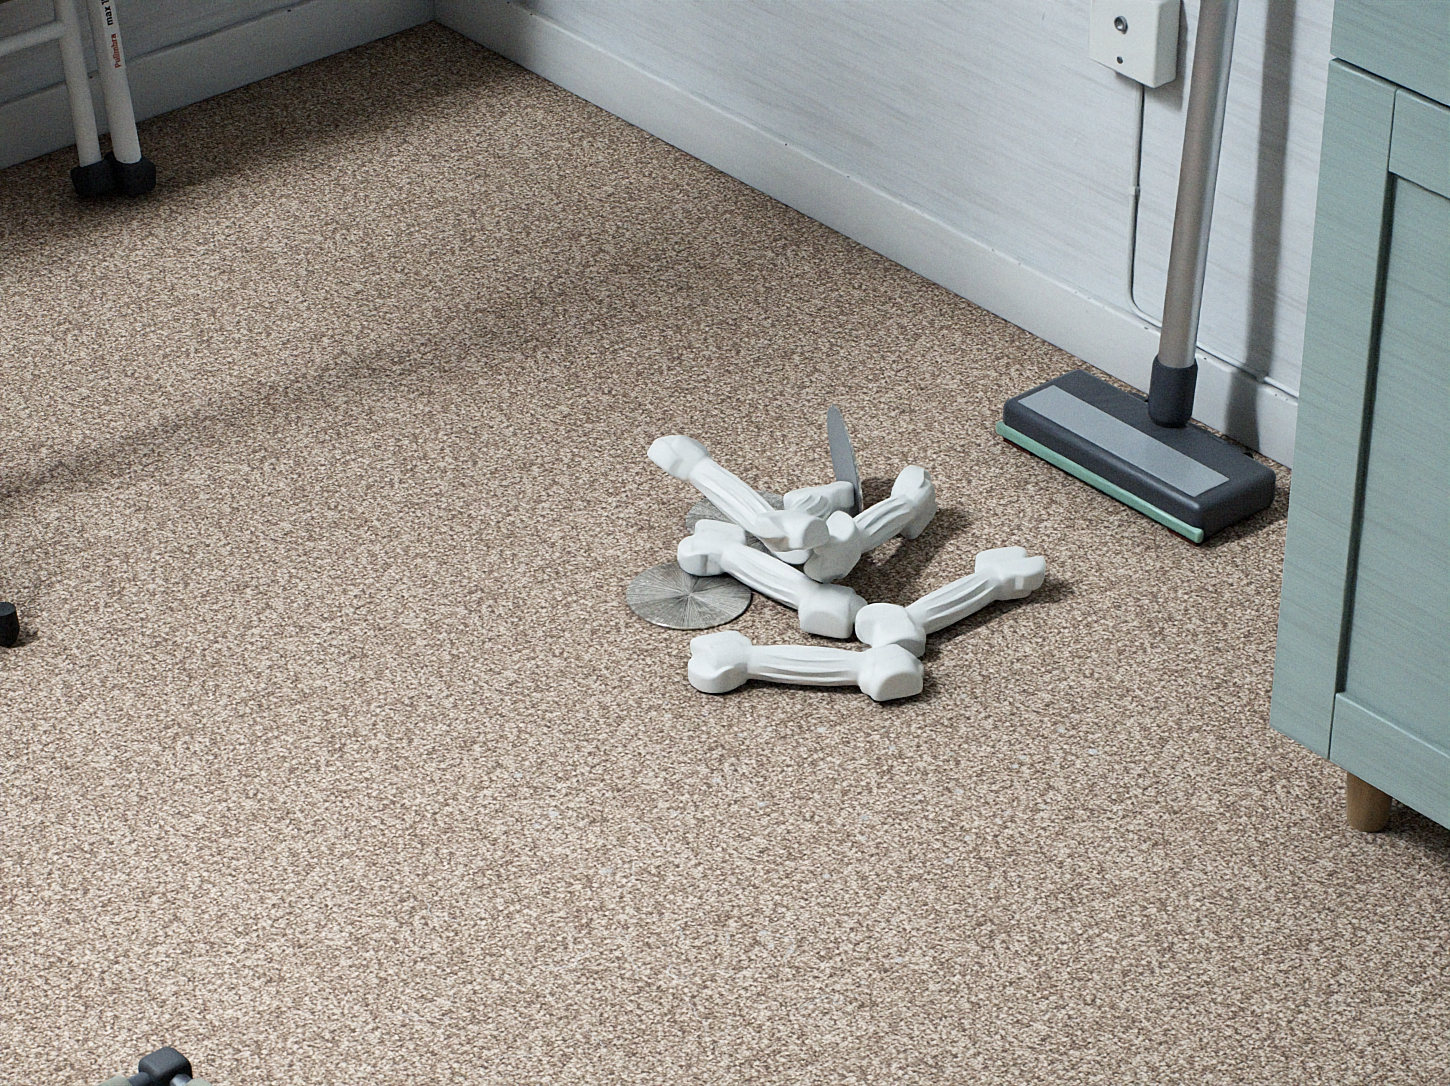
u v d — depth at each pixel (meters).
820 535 3.350
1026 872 3.127
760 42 3.963
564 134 4.129
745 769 3.233
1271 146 3.499
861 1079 2.923
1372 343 2.892
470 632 3.387
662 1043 2.953
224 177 4.043
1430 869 3.137
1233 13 3.394
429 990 3.000
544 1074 2.923
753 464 3.611
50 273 3.878
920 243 3.877
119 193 4.012
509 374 3.734
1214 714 3.304
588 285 3.873
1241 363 3.622
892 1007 2.991
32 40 3.890
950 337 3.801
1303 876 3.128
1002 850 3.150
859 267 3.909
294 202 4.002
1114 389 3.643
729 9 3.979
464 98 4.192
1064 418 3.601
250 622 3.395
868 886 3.110
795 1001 2.995
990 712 3.302
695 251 3.931
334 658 3.353
